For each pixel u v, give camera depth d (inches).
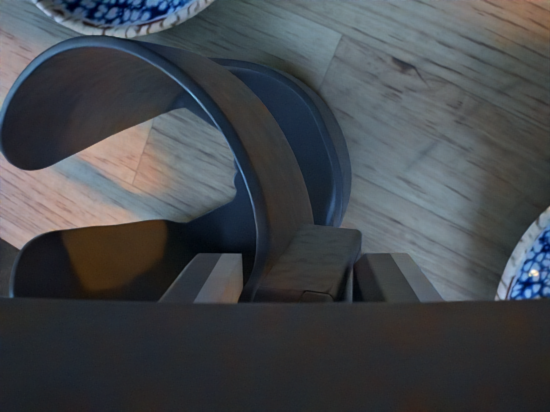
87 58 5.55
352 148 8.47
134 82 7.25
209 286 3.22
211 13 8.59
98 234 7.91
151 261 8.50
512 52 7.58
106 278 7.68
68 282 7.14
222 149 9.01
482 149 7.97
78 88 6.40
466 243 8.31
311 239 4.25
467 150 8.03
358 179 8.54
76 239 7.52
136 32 7.93
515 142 7.82
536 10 7.36
